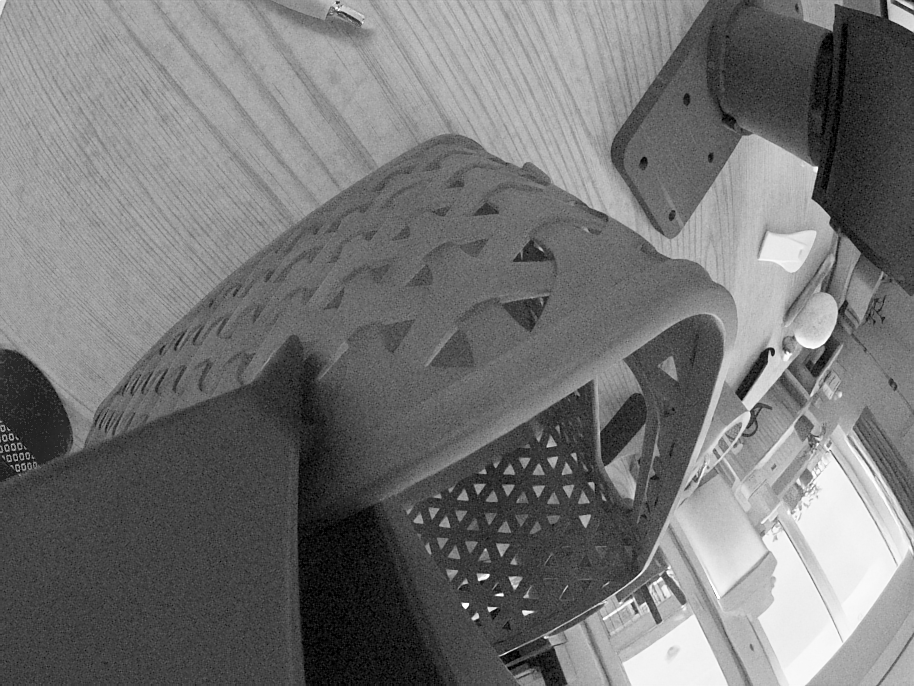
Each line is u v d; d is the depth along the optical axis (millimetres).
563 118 136
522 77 122
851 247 1167
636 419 221
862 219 64
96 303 107
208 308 117
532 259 135
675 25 118
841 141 68
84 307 104
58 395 116
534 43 115
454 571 356
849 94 56
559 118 135
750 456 1896
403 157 122
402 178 108
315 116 109
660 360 76
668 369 276
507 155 139
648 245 57
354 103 111
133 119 81
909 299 1138
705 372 59
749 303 273
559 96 130
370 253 80
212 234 117
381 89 111
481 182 81
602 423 284
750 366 357
